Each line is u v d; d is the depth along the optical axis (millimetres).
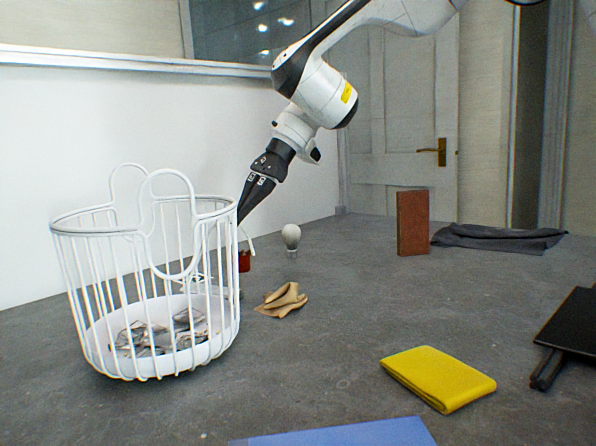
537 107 3305
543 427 529
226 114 1451
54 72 1066
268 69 1513
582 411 553
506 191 2278
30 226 1061
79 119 1118
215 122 1422
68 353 797
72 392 670
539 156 3359
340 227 1669
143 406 623
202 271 1233
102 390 670
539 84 3267
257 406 606
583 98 2856
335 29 743
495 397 592
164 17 1989
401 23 725
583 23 2780
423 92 2258
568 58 2805
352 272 1141
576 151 2940
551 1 2797
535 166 3393
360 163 2611
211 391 649
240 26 3296
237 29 3326
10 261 1037
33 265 1074
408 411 575
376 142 2503
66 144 1102
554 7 2792
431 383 601
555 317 757
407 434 512
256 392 639
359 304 932
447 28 2096
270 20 3065
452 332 782
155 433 564
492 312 852
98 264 1190
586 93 2839
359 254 1299
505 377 636
